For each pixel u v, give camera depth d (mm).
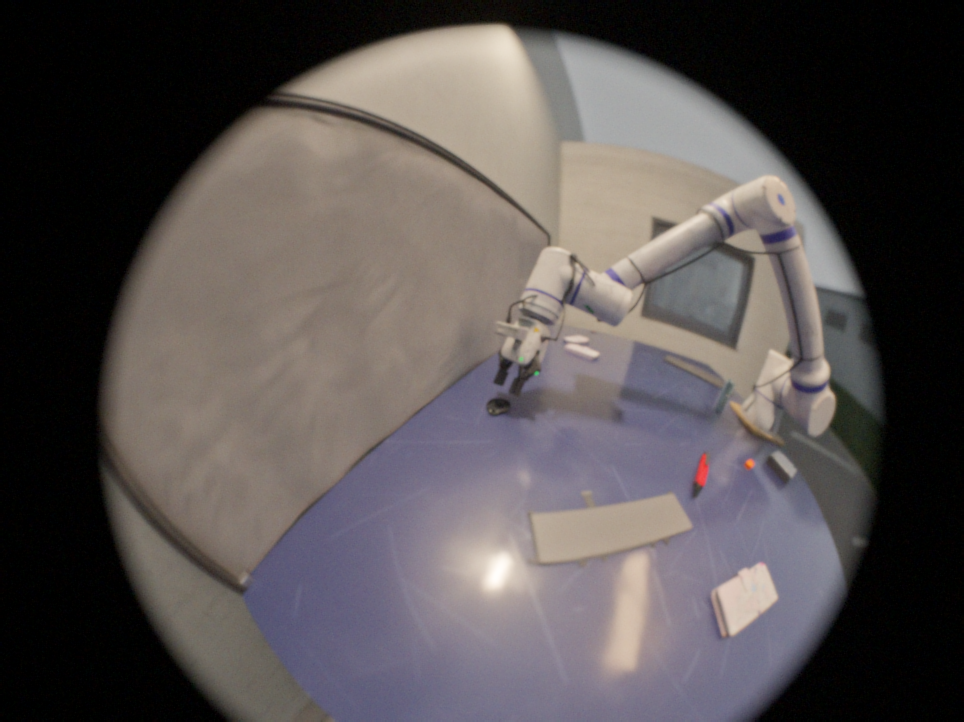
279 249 152
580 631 181
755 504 266
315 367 274
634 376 772
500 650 170
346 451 370
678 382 769
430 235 388
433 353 543
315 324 252
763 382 440
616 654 149
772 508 242
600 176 1147
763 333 1108
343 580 217
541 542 278
